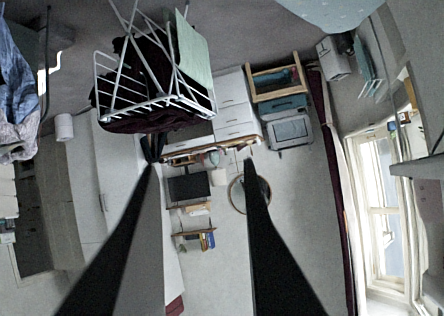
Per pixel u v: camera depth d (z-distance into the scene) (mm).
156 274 115
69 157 3731
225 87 3205
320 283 3357
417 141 1901
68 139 3703
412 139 2009
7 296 3225
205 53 1721
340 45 2579
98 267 88
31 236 5183
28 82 1289
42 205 4373
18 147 1348
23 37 1403
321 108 3131
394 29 1557
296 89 3017
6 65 1233
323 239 3379
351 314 2390
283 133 3464
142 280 100
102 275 85
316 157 3443
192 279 3821
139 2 1779
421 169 385
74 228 4149
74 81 2747
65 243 4175
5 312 3095
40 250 5084
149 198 111
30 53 1474
